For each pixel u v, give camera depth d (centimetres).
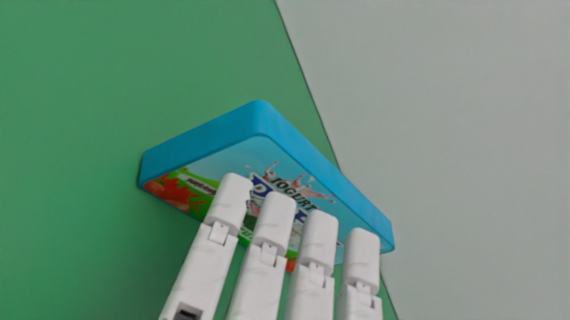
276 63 44.1
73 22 24.1
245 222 27.4
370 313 17.7
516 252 43.2
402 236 47.3
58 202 20.0
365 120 47.0
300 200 25.5
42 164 20.0
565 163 40.6
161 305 22.9
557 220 41.5
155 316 22.4
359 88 46.8
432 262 46.5
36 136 20.2
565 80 39.7
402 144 45.9
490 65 41.8
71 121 22.0
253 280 16.6
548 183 41.4
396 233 47.5
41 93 21.1
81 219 20.7
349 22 46.2
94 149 22.6
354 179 48.4
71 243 19.9
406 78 44.9
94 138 22.8
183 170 23.0
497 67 41.6
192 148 22.6
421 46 43.9
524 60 40.7
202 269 16.1
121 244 22.1
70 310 18.9
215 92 33.4
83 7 25.1
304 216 26.9
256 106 21.5
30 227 18.6
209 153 21.9
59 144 21.0
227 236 18.1
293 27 48.6
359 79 46.7
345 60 47.0
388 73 45.5
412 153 45.7
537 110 40.9
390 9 44.5
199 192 24.6
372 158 47.3
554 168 41.0
